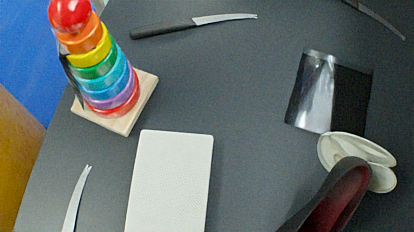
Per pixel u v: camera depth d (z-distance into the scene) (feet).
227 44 1.853
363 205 1.457
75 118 1.697
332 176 1.117
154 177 1.465
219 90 1.735
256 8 1.959
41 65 5.246
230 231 1.442
